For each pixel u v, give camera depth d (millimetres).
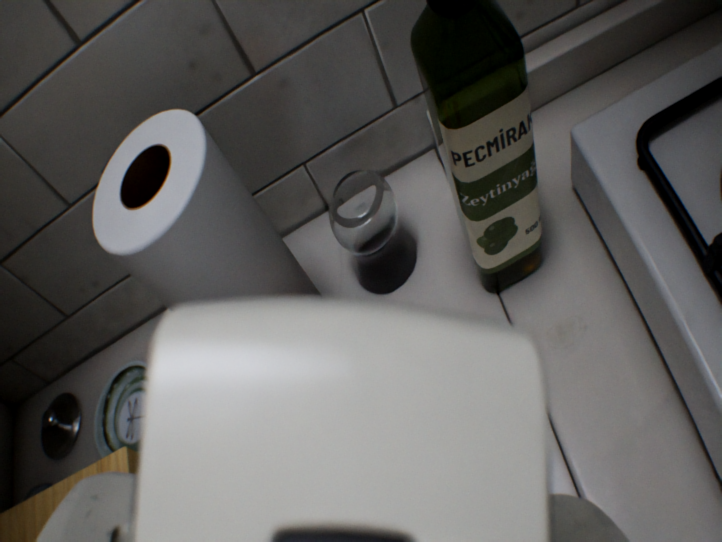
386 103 516
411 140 559
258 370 79
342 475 77
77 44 374
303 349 80
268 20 418
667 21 513
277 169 528
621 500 385
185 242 342
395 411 79
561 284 469
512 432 80
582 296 458
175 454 76
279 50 440
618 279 453
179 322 82
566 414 425
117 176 365
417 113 536
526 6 484
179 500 75
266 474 76
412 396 80
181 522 75
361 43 461
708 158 386
